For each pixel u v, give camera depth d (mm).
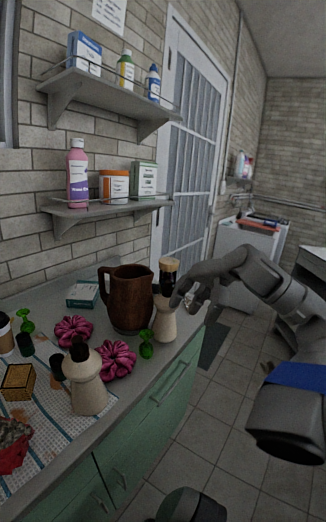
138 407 480
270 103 2360
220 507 324
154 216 1125
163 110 668
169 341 545
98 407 342
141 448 609
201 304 494
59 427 318
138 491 755
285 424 131
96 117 661
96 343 527
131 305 519
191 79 1047
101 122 685
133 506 694
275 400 162
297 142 2353
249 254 344
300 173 2454
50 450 279
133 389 416
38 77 461
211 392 1298
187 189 1386
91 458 357
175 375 658
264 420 146
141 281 510
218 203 1904
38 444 283
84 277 821
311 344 234
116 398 390
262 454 926
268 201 2789
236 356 1609
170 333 539
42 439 292
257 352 1656
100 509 480
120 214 914
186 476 830
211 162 1583
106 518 554
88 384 322
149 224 1115
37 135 524
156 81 676
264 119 2470
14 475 231
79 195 585
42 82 446
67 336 506
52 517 288
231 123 1665
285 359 1585
